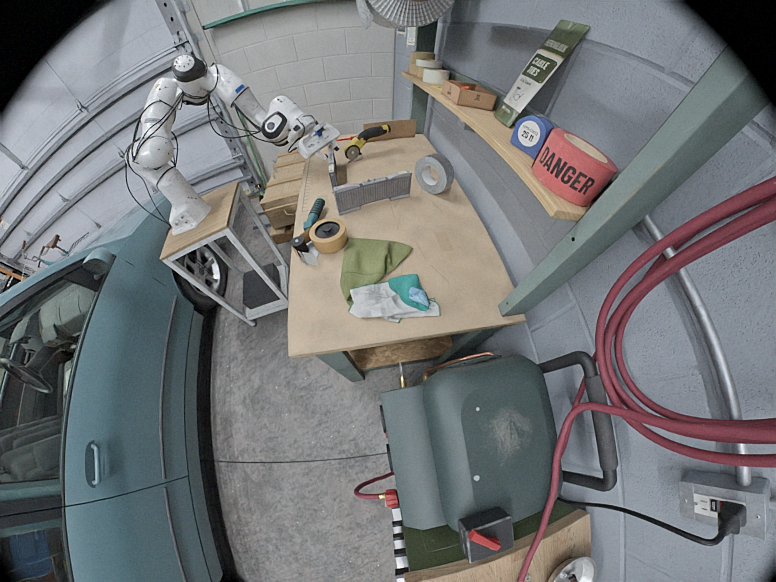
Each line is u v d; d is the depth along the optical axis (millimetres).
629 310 233
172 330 916
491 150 512
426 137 950
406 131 839
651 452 211
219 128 1121
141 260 688
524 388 346
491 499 286
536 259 491
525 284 416
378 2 219
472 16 262
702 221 81
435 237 623
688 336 160
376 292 548
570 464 419
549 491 286
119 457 459
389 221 641
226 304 1076
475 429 325
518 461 306
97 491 325
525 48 217
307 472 1143
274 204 1317
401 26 297
